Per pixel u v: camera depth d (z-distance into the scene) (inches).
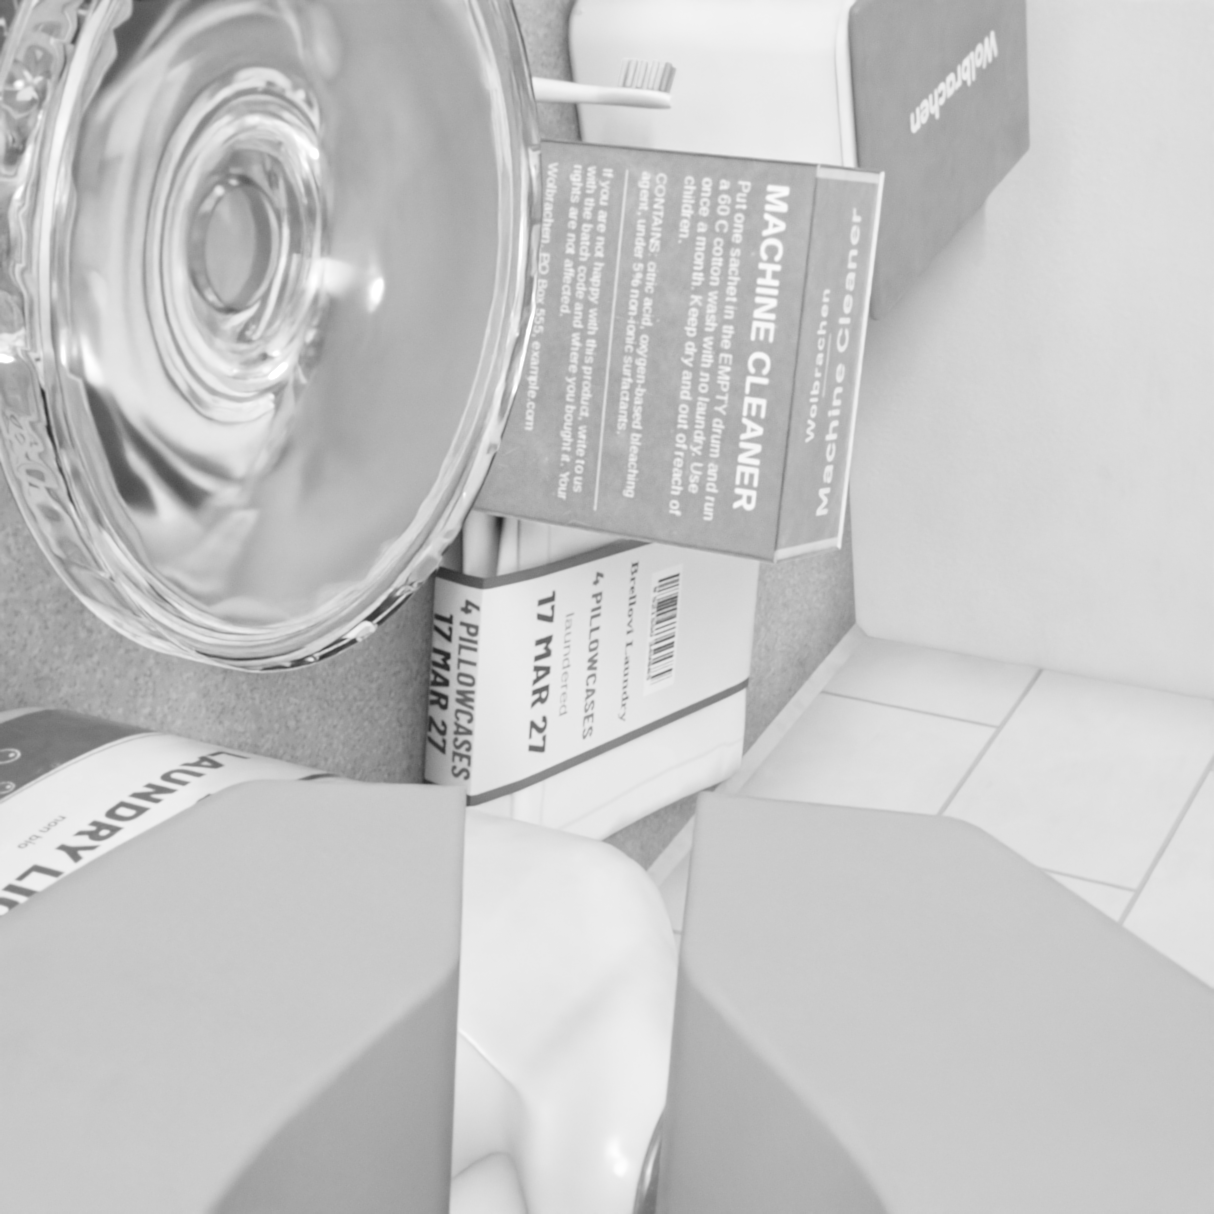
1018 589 46.85
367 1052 3.74
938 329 44.92
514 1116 20.83
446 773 34.59
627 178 29.16
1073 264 42.96
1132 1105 3.68
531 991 21.51
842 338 29.39
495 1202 20.69
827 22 32.75
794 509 29.05
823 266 28.54
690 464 29.19
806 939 4.23
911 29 33.74
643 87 31.36
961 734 45.61
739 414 28.81
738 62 33.62
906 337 45.33
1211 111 40.43
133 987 3.87
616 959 22.26
